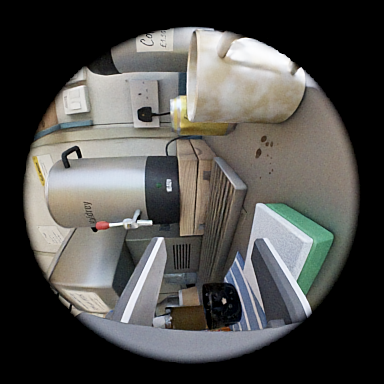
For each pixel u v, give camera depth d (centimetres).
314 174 10.9
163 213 38.3
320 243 8.8
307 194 11.7
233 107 11.3
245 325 22.4
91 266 46.8
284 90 10.3
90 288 41.6
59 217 35.1
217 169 31.2
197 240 62.9
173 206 37.5
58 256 48.3
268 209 13.1
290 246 9.9
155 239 9.9
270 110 11.7
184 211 42.1
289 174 13.8
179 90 45.2
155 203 36.6
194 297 71.0
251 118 12.8
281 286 6.0
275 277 6.6
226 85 9.8
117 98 45.7
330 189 9.5
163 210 37.8
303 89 10.2
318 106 9.6
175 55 25.5
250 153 21.1
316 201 10.8
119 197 35.1
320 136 10.0
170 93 47.2
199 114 11.9
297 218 11.4
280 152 14.9
